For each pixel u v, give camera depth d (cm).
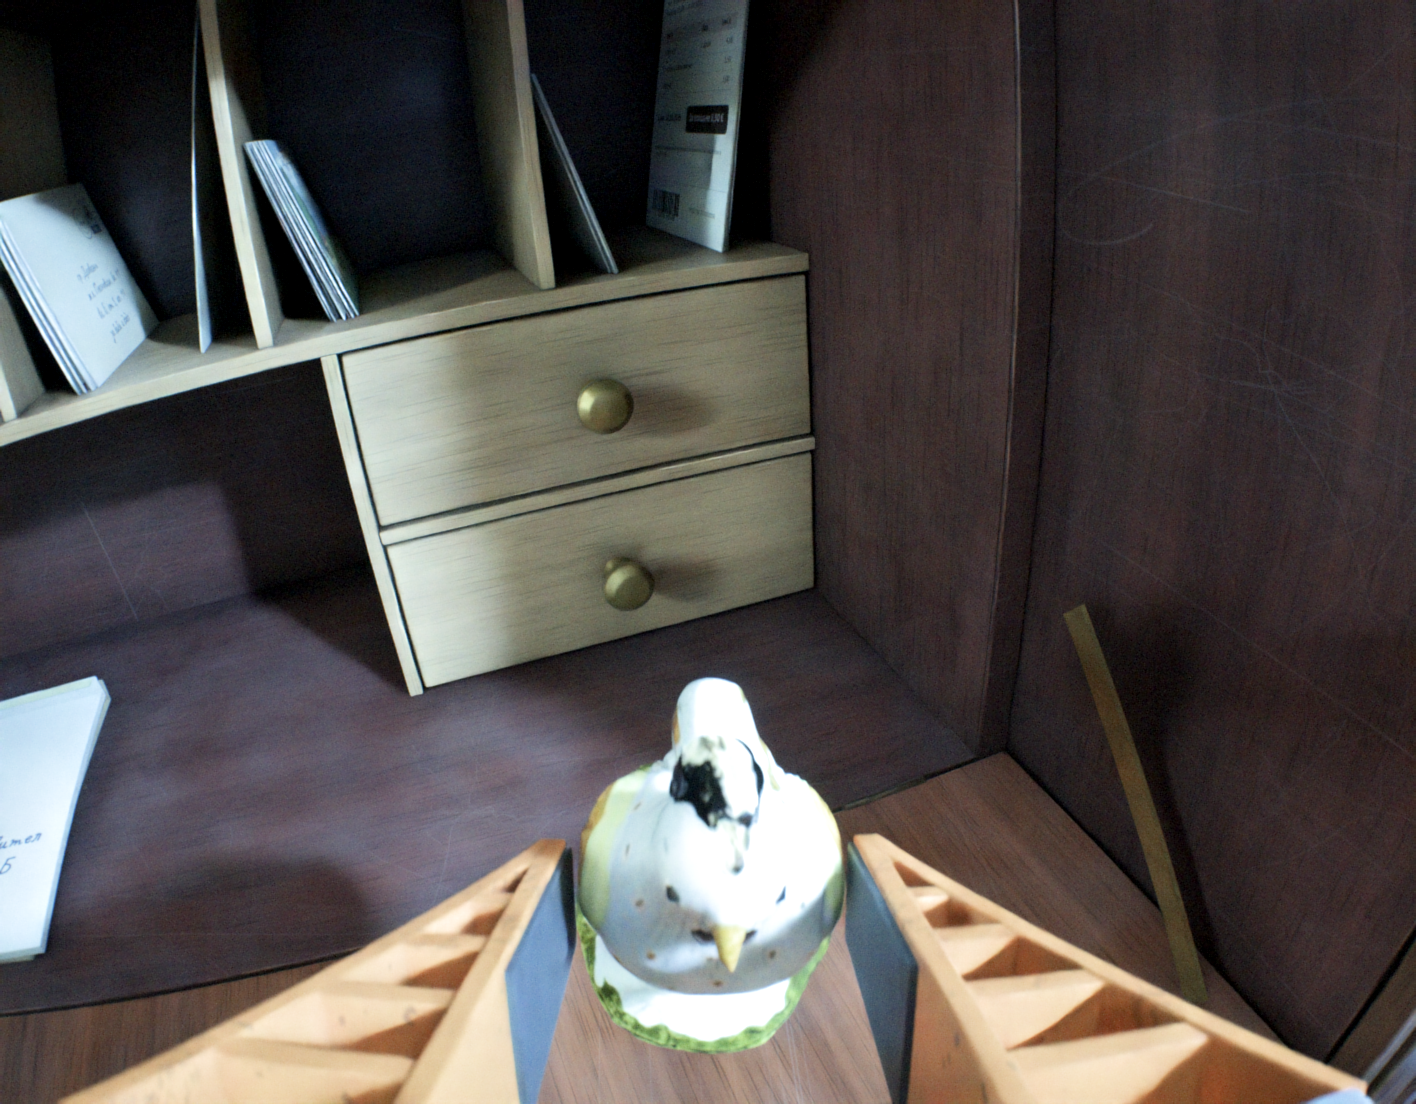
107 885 38.4
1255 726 28.0
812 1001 32.5
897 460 44.8
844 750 45.2
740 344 49.2
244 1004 32.8
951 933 9.7
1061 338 33.5
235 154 36.0
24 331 38.7
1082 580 36.0
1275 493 25.3
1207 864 31.4
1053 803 40.4
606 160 59.7
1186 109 24.1
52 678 55.3
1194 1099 6.7
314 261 42.1
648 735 47.4
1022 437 35.8
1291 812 26.7
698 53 50.2
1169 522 30.3
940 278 37.1
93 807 43.5
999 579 38.9
